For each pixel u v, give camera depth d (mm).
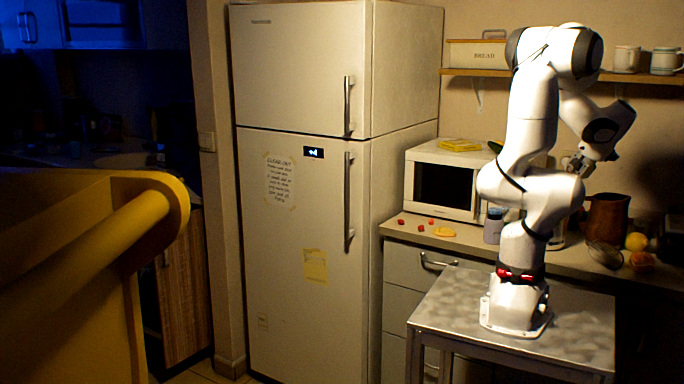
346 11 1746
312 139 1956
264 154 2107
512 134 1224
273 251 2217
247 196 2220
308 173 2007
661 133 1939
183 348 2448
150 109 3198
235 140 2285
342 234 1991
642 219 1869
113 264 1159
